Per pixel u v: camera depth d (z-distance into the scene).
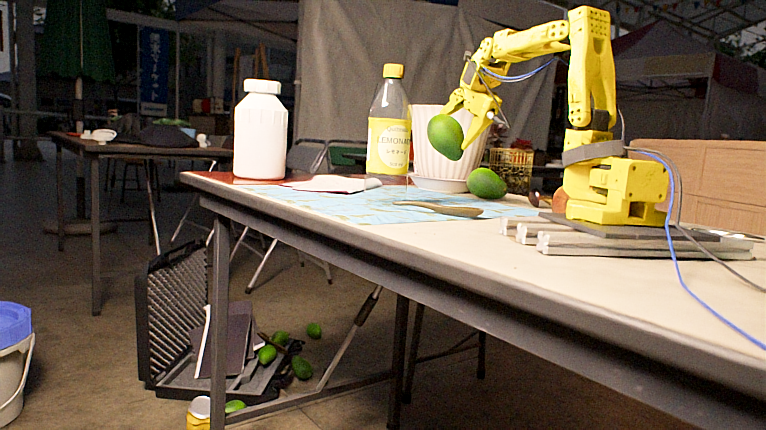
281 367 1.745
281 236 0.779
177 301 1.688
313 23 3.739
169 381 1.587
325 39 3.779
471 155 1.062
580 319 0.367
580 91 0.614
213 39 10.159
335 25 3.820
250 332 1.761
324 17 3.755
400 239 0.542
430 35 4.369
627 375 0.361
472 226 0.663
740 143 1.668
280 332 1.849
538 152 3.168
